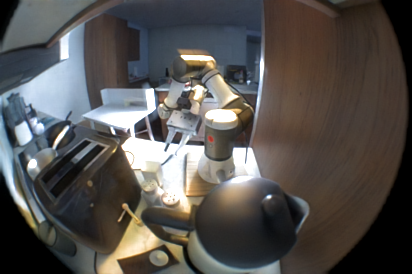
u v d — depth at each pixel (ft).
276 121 1.059
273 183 0.407
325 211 0.254
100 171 0.541
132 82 8.732
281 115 0.970
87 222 0.296
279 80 1.015
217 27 12.310
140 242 0.518
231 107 1.349
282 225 0.223
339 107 0.348
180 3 7.133
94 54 5.364
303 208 0.285
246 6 7.064
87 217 0.314
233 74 7.204
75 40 4.473
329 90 0.418
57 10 0.200
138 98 4.548
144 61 13.519
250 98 5.375
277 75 1.051
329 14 0.267
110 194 0.559
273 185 0.394
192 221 0.293
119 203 0.614
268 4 0.993
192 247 0.306
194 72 1.403
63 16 0.278
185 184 1.171
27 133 0.910
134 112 4.121
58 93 3.962
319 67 0.483
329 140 0.396
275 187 0.381
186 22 11.890
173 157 1.570
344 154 0.276
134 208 0.770
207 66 1.486
